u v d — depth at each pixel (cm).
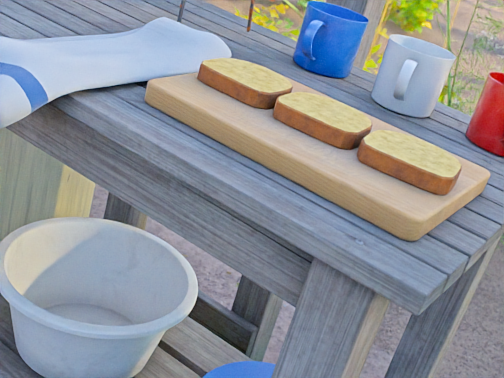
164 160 63.3
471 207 69.8
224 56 85.9
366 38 117.1
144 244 120.3
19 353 107.7
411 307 53.2
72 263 120.2
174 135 66.2
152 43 85.9
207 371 116.3
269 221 58.5
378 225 60.0
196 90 71.8
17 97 63.9
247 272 64.9
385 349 188.7
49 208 136.1
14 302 96.8
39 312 95.9
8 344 110.7
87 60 71.2
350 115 71.8
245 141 65.5
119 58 74.5
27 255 113.1
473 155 84.6
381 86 91.8
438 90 90.9
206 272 198.3
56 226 116.7
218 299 188.3
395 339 194.1
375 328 61.7
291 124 69.3
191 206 66.8
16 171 124.8
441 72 89.3
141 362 108.5
